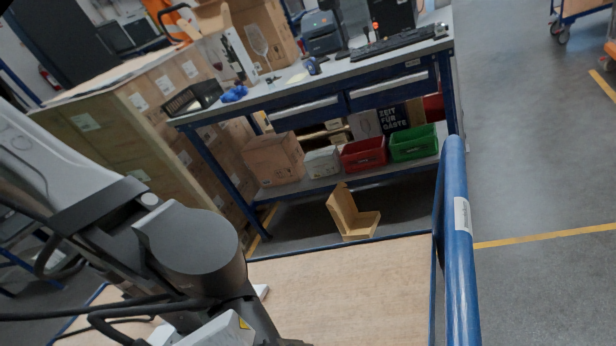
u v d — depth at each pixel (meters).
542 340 1.388
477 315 0.253
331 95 1.663
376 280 0.600
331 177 2.221
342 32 1.736
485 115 2.906
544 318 1.453
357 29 4.978
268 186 2.362
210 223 0.250
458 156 0.405
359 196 2.538
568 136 2.351
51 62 6.029
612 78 2.742
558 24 3.671
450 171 0.385
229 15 1.672
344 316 0.562
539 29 4.033
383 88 1.597
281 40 1.871
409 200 2.326
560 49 3.447
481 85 3.377
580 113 2.515
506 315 1.513
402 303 0.548
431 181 2.418
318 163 2.176
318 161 2.165
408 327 0.513
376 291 0.582
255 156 2.189
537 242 1.758
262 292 0.643
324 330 0.553
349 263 0.651
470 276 0.276
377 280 0.599
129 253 0.285
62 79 6.233
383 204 2.377
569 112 2.567
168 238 0.237
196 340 0.211
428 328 0.493
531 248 1.741
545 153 2.285
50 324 2.449
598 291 1.472
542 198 1.982
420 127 2.100
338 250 0.688
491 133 2.666
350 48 1.780
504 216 1.961
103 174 0.291
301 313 0.594
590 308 1.428
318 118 1.753
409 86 1.613
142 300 0.271
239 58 1.740
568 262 1.620
